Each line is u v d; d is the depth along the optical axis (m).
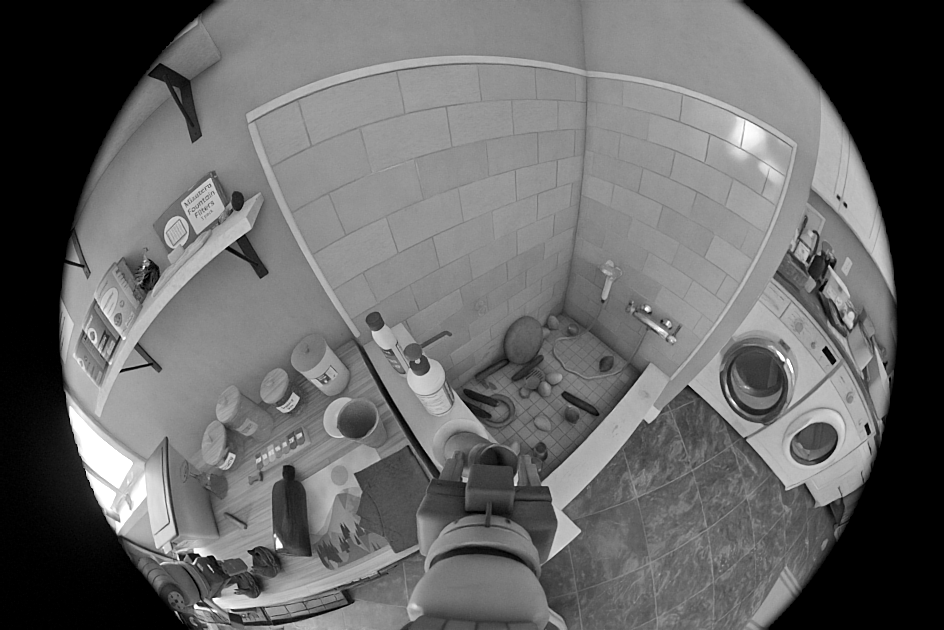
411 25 0.257
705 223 0.556
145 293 0.194
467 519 0.130
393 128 0.410
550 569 0.829
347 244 0.513
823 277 0.449
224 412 0.379
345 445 0.482
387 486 0.414
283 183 0.343
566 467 0.829
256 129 0.239
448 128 0.478
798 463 0.487
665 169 0.572
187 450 0.396
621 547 0.829
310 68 0.228
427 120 0.438
